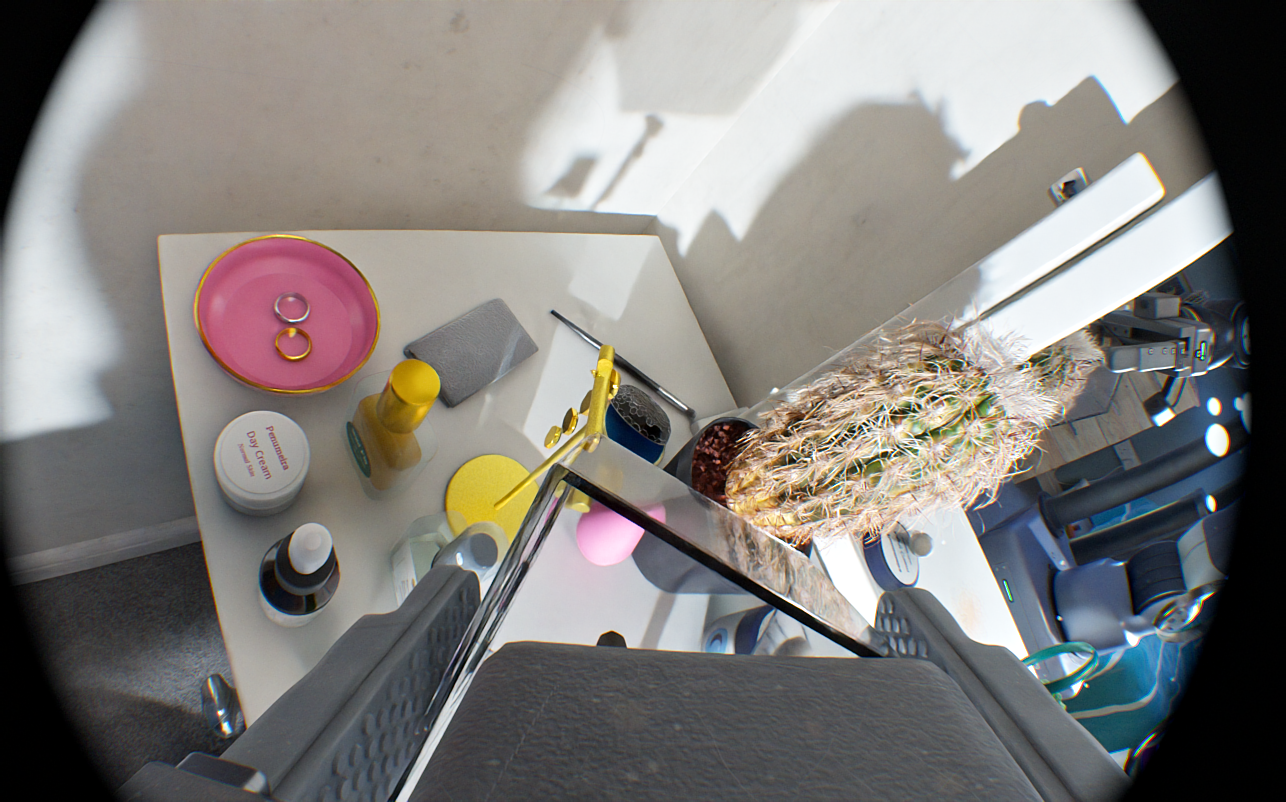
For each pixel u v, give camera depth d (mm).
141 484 616
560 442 390
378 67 304
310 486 290
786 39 422
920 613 108
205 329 275
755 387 522
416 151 374
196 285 296
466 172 414
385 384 250
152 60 235
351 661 89
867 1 388
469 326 375
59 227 282
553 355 420
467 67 331
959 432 211
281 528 273
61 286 319
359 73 302
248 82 274
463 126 373
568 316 446
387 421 256
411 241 392
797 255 469
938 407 224
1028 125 325
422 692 100
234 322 297
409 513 313
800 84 442
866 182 415
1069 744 67
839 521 277
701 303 558
